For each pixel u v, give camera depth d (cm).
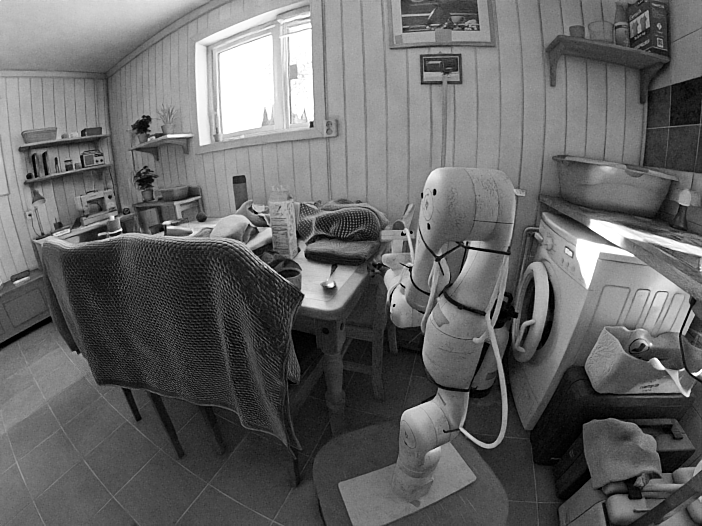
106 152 228.2
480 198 27.1
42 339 143.5
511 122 111.3
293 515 69.3
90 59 157.0
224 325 47.9
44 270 65.9
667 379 46.6
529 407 90.9
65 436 78.9
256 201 182.8
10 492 44.5
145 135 184.7
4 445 60.5
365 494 54.7
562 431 66.2
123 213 228.6
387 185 147.4
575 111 95.7
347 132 144.1
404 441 46.2
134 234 54.1
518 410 99.6
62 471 62.9
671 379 46.0
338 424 86.5
